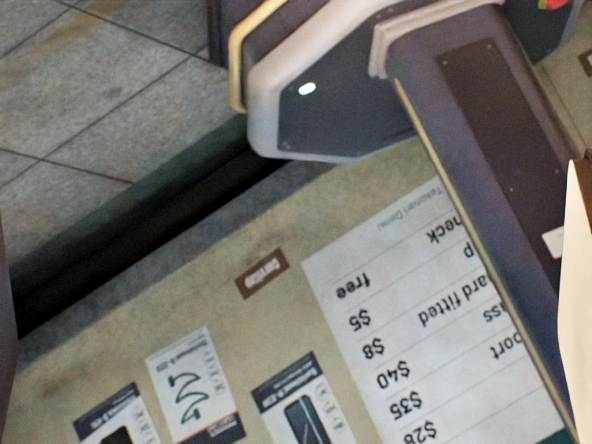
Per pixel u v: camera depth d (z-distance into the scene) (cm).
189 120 277.9
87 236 300.4
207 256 292.4
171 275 294.9
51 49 240.2
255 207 289.9
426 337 271.9
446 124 211.2
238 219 290.9
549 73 271.1
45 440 299.8
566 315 22.3
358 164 283.0
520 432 262.1
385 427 272.1
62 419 299.1
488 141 209.8
